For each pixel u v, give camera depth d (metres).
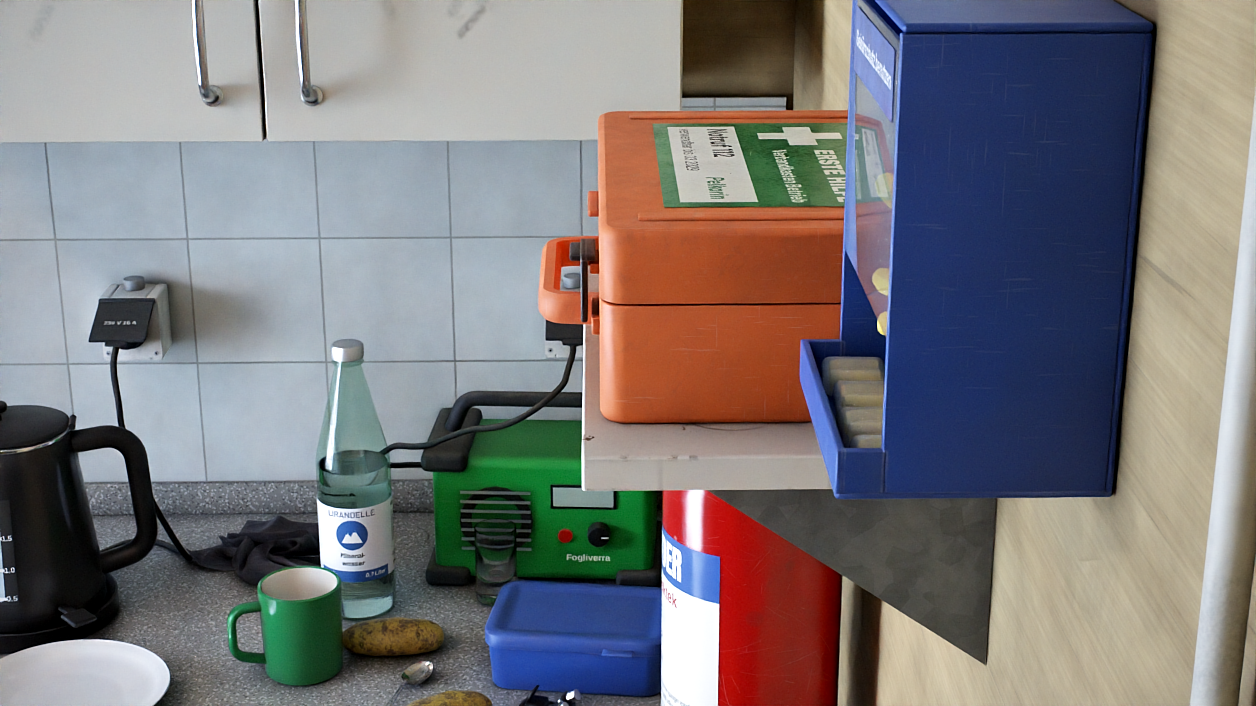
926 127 0.767
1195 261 0.710
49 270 2.191
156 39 1.796
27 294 2.200
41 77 1.806
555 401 2.092
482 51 1.806
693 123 1.256
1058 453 0.815
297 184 2.164
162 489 2.275
